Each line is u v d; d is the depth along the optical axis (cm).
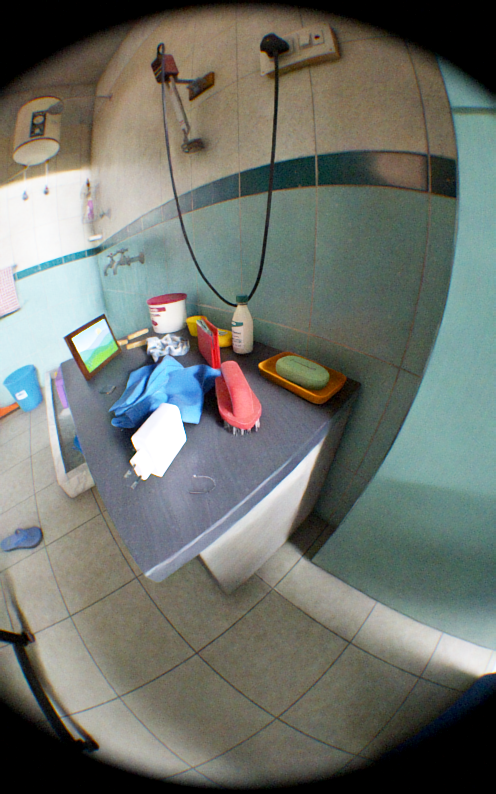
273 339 54.2
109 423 33.4
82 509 70.1
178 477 25.7
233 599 49.6
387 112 12.0
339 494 59.2
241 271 51.5
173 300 60.7
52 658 20.6
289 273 42.8
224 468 26.9
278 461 27.6
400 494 27.8
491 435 15.4
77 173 89.2
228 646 37.4
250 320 48.5
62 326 144.0
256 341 58.4
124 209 79.8
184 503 22.9
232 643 38.2
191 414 33.3
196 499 23.4
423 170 15.6
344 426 47.3
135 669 27.6
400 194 20.6
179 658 33.1
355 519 37.0
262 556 50.0
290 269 42.2
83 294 146.5
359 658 29.6
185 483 25.1
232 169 37.2
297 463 30.7
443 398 19.1
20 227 82.0
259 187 36.2
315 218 32.8
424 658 21.9
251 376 44.1
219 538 24.4
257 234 43.1
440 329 16.8
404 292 28.6
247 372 45.3
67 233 112.6
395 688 17.3
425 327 28.4
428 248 22.3
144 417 34.2
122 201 78.2
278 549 62.8
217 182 41.8
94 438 30.5
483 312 12.7
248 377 43.8
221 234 49.9
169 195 55.3
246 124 27.5
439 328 16.9
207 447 29.7
